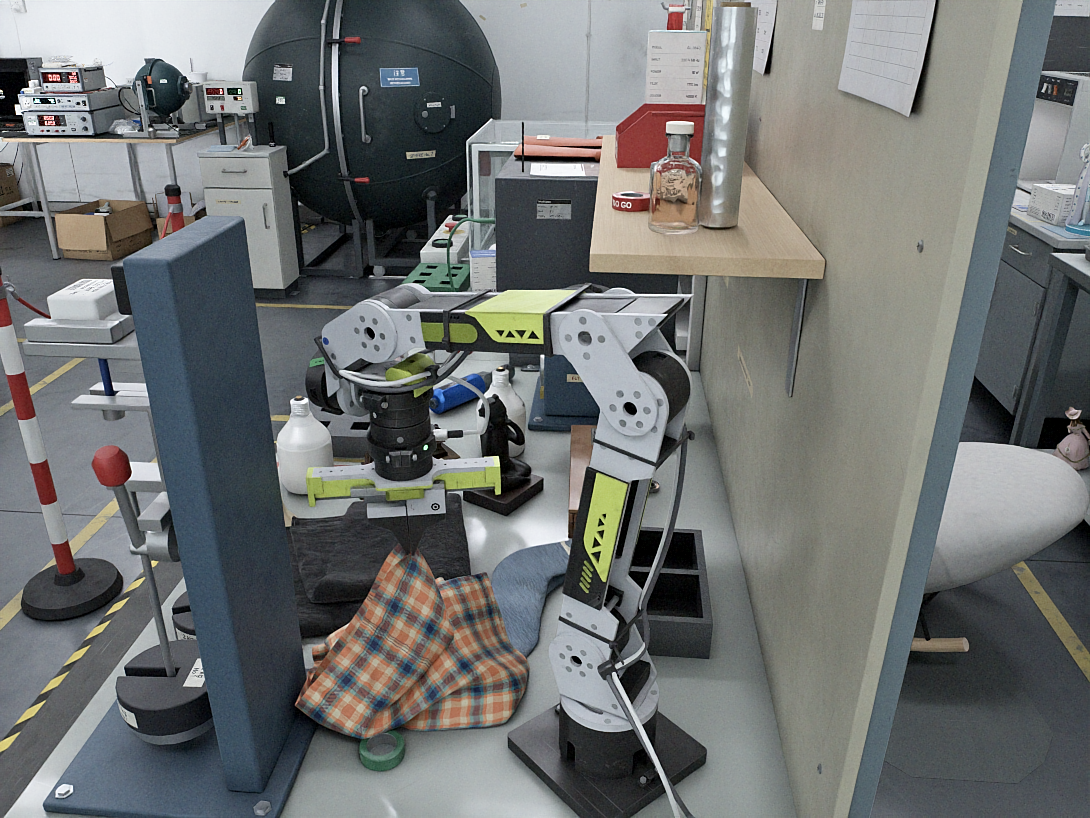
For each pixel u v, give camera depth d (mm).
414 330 753
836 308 744
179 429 654
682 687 964
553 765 844
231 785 810
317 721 871
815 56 854
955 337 549
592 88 6014
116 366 3934
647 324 646
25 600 2331
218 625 730
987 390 3765
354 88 4519
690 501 1326
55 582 2372
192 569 708
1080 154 2839
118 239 5543
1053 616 2359
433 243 2494
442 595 938
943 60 518
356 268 5201
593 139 2152
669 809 816
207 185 4583
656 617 995
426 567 923
